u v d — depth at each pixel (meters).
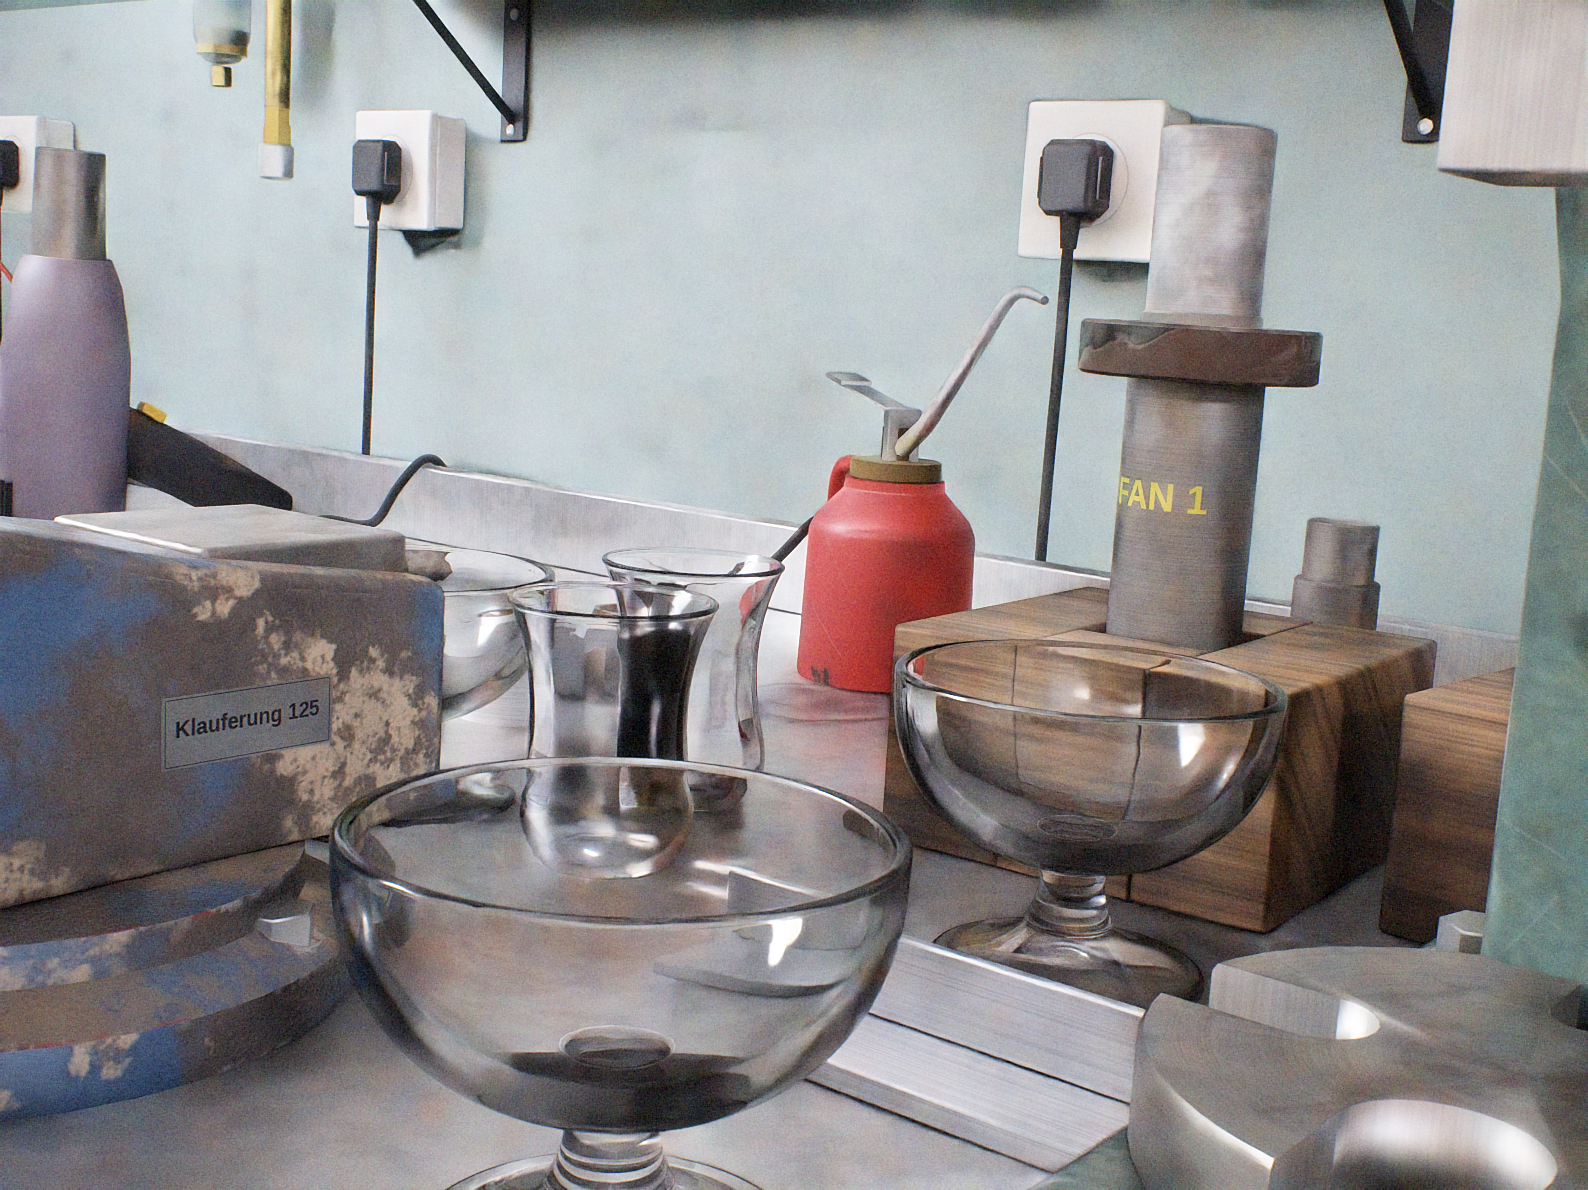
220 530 0.507
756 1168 0.406
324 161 1.487
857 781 0.730
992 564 1.005
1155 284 0.635
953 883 0.610
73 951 0.421
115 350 1.107
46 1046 0.406
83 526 0.508
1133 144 1.010
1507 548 0.944
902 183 1.150
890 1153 0.416
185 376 1.628
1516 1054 0.319
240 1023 0.437
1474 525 0.953
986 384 1.125
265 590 0.475
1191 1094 0.295
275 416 1.555
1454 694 0.578
